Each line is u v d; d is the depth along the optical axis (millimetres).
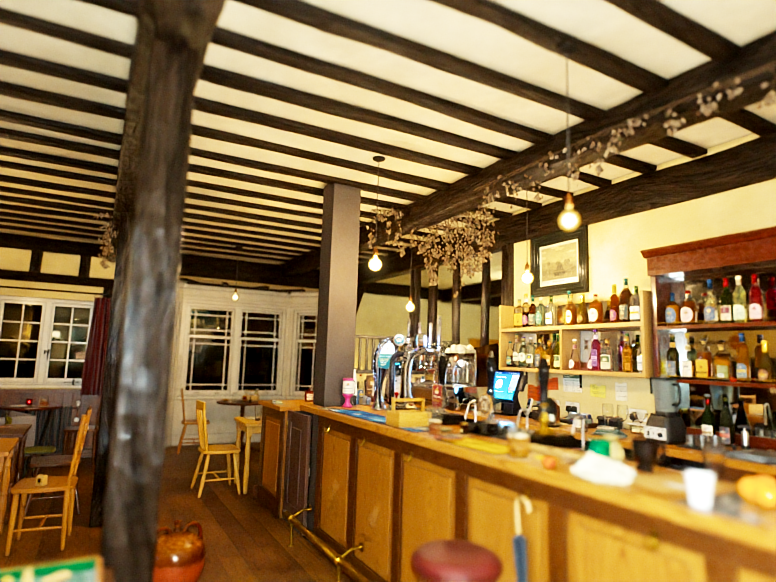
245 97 3151
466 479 2551
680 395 3329
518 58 2655
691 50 2541
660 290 3748
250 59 2743
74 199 5336
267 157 4097
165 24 2022
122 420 1914
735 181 3472
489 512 2386
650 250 3704
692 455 2977
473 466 2506
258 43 2566
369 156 4009
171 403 8298
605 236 4357
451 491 2663
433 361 5713
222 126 3564
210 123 3523
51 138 3836
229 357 8900
